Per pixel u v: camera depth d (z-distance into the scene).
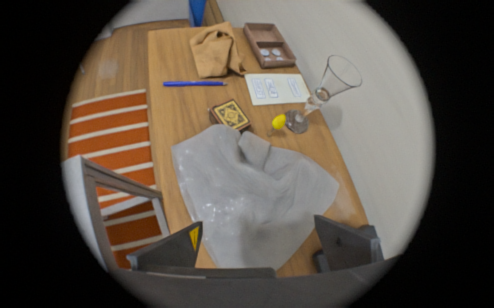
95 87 1.102
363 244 0.062
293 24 0.456
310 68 0.441
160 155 0.284
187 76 0.355
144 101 1.149
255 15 0.649
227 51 0.323
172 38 0.388
